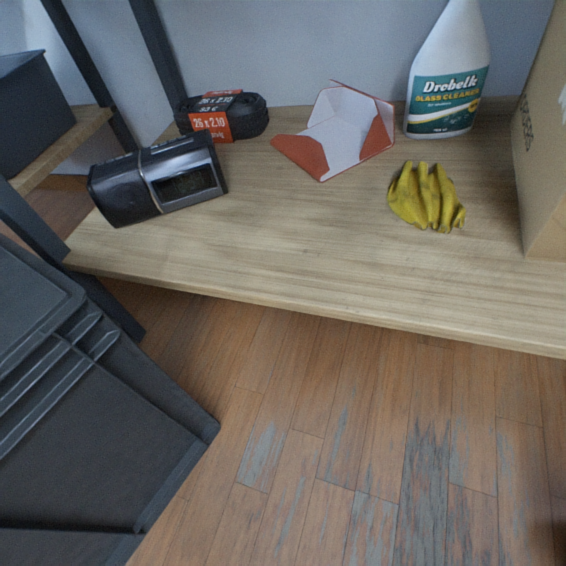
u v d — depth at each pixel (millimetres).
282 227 497
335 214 491
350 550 476
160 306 834
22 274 327
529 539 444
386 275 407
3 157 676
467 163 499
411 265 409
